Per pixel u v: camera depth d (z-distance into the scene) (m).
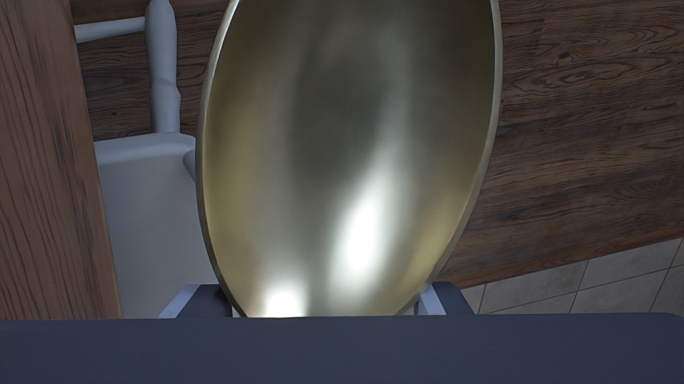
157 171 0.869
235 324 0.092
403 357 0.083
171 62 0.999
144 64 1.297
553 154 1.787
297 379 0.079
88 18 1.216
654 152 1.910
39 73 0.421
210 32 1.302
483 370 0.080
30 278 0.505
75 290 0.524
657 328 0.090
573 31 1.576
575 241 2.028
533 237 1.956
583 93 1.697
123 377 0.080
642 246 2.150
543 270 2.060
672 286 2.342
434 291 0.149
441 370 0.080
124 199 0.878
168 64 0.991
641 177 1.955
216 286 0.155
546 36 1.559
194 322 0.093
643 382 0.078
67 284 0.519
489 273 1.982
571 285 2.151
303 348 0.086
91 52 1.252
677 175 2.001
